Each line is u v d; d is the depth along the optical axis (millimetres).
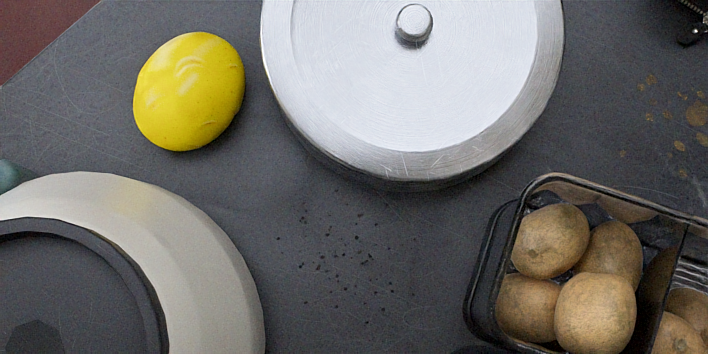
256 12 902
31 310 679
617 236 772
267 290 884
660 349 760
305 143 853
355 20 825
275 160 893
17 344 677
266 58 823
